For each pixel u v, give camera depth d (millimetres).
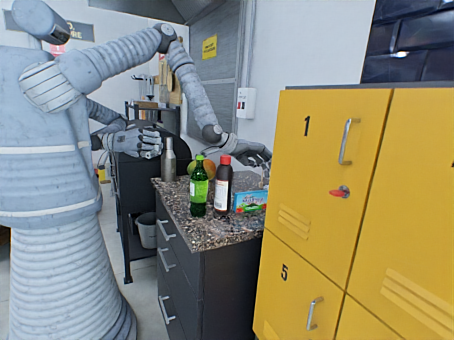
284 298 686
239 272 858
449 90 333
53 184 835
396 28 786
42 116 782
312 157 558
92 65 742
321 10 1038
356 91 452
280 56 1286
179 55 930
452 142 334
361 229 463
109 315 1174
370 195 443
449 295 349
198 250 753
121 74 4209
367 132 439
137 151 1134
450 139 336
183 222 864
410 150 380
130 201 1654
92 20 3833
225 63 1775
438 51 692
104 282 1146
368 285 459
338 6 966
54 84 678
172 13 2268
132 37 842
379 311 443
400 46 777
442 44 685
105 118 1420
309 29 1102
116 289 1253
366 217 453
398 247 406
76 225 995
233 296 877
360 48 898
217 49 1872
